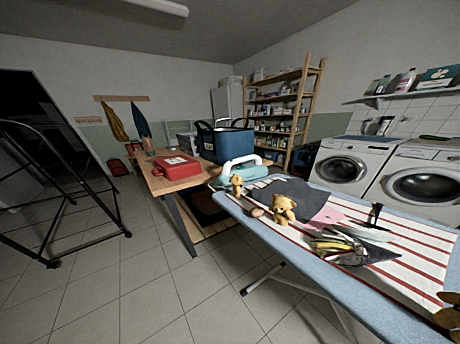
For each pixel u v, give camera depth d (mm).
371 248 245
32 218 1682
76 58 1992
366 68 1588
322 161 1726
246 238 1246
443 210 1170
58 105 2114
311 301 808
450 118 1302
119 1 1296
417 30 1264
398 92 1384
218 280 937
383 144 1279
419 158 1171
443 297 181
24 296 907
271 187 553
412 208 1311
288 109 2376
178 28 1726
